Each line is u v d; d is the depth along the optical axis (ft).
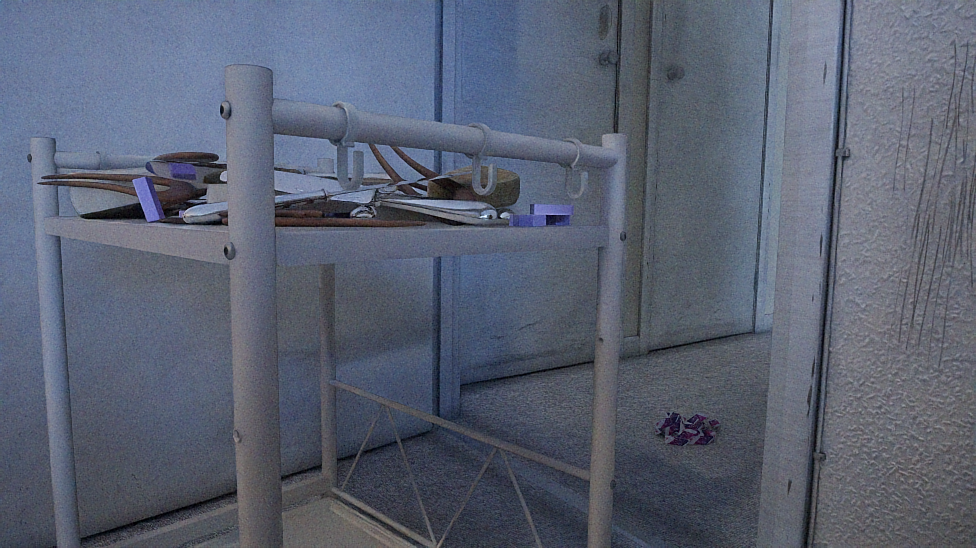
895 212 1.994
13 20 2.635
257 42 3.422
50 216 2.249
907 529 2.004
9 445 2.758
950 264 1.874
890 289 2.018
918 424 1.966
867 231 2.069
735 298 8.297
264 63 3.461
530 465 4.067
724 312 8.179
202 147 3.262
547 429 4.742
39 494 2.856
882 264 2.035
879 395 2.061
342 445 4.057
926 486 1.953
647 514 3.422
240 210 1.087
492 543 3.103
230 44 3.317
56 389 2.343
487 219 1.691
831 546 2.214
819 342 2.186
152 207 1.642
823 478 2.230
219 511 2.885
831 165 2.117
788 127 2.240
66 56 2.789
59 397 2.352
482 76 5.620
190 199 1.923
